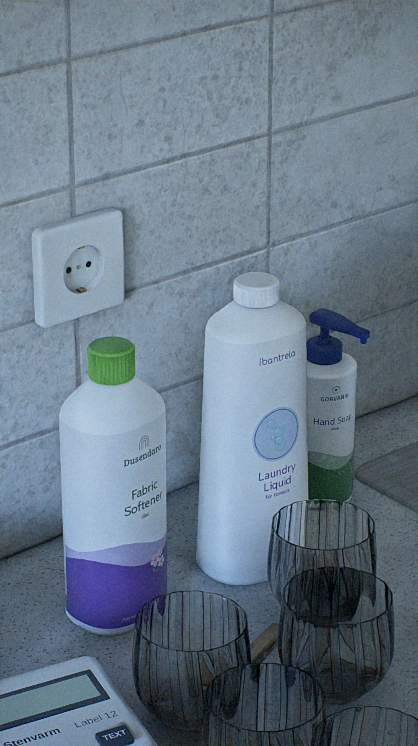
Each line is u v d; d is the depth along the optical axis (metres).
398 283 1.762
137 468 1.411
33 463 1.549
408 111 1.693
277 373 1.463
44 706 1.296
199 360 1.631
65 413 1.404
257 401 1.464
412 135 1.707
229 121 1.561
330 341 1.585
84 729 1.279
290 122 1.605
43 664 1.429
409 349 1.804
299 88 1.599
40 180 1.457
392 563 1.559
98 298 1.521
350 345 1.748
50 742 1.267
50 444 1.554
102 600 1.447
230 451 1.479
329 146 1.645
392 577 1.539
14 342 1.494
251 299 1.447
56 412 1.547
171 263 1.573
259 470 1.488
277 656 1.438
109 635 1.462
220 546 1.516
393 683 1.407
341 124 1.645
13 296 1.478
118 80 1.473
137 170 1.516
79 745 1.266
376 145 1.682
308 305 1.695
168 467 1.650
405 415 1.797
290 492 1.514
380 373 1.789
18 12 1.393
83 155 1.476
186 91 1.521
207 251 1.594
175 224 1.561
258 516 1.504
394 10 1.640
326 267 1.693
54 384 1.535
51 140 1.451
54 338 1.519
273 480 1.499
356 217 1.696
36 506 1.567
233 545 1.511
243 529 1.505
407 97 1.686
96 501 1.411
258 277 1.461
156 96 1.503
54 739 1.270
